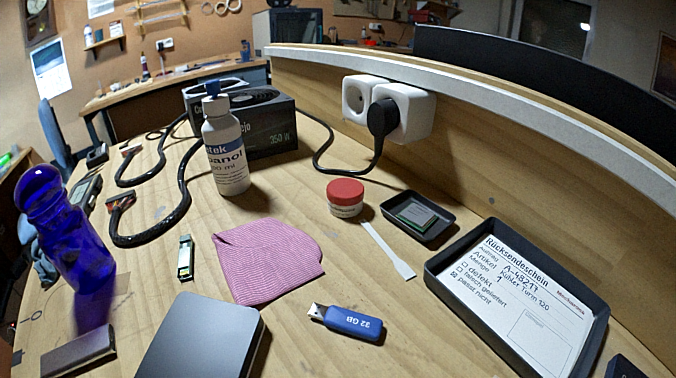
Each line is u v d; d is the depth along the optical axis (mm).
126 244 240
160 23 1350
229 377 139
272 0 1471
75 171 399
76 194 295
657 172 105
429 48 457
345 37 2321
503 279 215
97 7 956
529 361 151
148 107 1646
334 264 240
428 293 215
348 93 348
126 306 184
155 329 173
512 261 232
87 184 318
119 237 238
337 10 2094
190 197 319
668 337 107
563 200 201
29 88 865
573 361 142
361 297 212
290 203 311
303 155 411
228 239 250
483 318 185
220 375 139
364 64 342
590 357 133
